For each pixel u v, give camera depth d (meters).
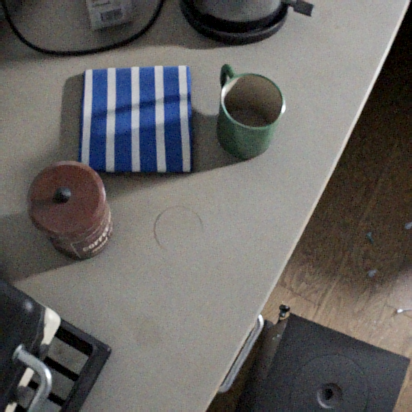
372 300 1.591
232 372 0.725
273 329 1.316
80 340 0.624
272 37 0.799
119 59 0.775
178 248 0.692
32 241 0.687
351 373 1.100
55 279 0.673
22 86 0.757
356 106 0.768
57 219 0.582
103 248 0.681
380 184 1.710
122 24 0.796
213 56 0.783
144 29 0.786
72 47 0.780
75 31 0.790
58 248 0.645
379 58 0.798
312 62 0.788
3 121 0.738
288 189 0.723
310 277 1.607
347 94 0.773
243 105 0.739
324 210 1.674
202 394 0.637
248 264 0.689
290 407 1.077
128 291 0.672
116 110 0.741
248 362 1.523
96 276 0.676
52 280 0.672
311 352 1.112
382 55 0.800
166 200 0.711
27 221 0.695
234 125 0.650
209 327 0.663
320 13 0.819
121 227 0.697
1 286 0.369
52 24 0.793
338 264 1.622
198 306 0.670
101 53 0.778
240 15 0.746
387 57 1.870
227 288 0.679
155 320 0.663
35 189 0.592
